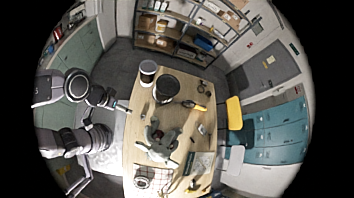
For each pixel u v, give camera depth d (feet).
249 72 4.762
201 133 1.852
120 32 4.046
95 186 1.531
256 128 2.905
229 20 2.183
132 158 1.217
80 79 0.237
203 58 5.487
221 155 4.673
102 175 2.071
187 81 2.132
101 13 1.275
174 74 2.050
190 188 1.338
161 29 3.434
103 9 1.164
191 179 1.430
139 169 1.184
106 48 3.498
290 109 1.097
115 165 1.291
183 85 2.047
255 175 1.819
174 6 2.621
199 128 1.832
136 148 1.304
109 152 1.342
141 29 3.246
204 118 1.998
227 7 1.883
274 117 1.983
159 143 0.990
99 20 1.525
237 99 2.504
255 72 4.199
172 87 1.326
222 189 3.844
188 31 4.345
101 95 0.444
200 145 1.757
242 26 2.678
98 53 3.011
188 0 1.633
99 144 0.935
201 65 5.785
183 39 4.075
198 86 2.154
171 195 1.154
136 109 1.508
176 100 1.861
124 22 3.313
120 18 2.899
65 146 0.273
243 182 2.218
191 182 1.349
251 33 2.781
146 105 1.599
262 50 3.126
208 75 6.299
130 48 4.510
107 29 2.570
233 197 2.386
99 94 0.420
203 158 1.669
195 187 1.379
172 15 2.583
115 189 2.019
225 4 1.711
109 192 1.764
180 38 3.813
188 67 5.712
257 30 2.239
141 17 2.599
